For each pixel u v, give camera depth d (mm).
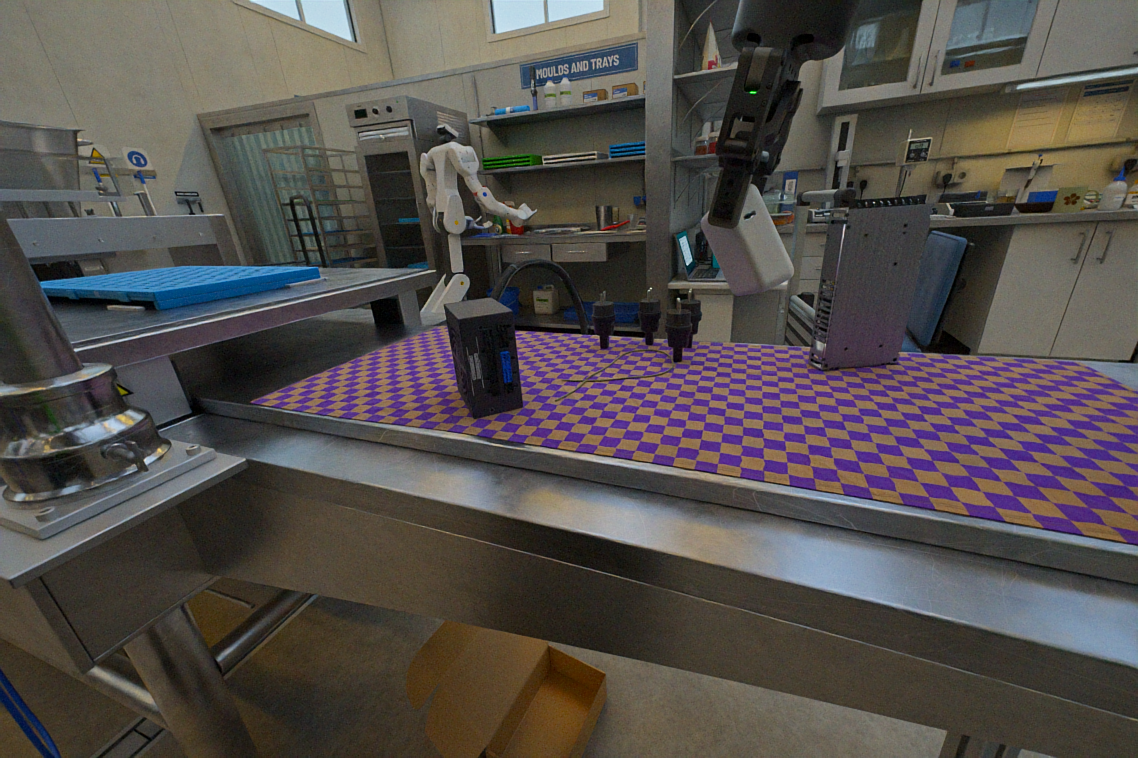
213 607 1338
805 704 996
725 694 1022
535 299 3777
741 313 2458
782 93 299
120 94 4397
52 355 428
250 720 1033
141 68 4527
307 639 1215
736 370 624
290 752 967
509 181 3912
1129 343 2325
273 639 1223
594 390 583
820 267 2690
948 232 2954
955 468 383
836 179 2845
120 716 1065
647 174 1908
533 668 1016
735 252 342
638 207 3602
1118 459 386
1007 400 497
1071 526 315
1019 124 2666
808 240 2662
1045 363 590
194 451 506
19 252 411
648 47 1746
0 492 457
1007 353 2515
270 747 979
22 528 407
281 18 5724
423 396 595
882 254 554
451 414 537
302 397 615
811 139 3039
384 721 1010
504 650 1001
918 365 606
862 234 543
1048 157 2674
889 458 402
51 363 428
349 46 6647
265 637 1239
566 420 505
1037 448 406
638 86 3301
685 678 1059
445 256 3131
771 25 277
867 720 963
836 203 1022
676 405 527
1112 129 2549
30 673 1186
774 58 257
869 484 368
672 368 644
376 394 611
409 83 3943
